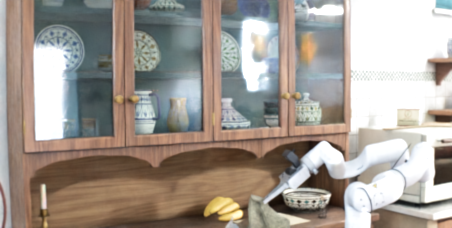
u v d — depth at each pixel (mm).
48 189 2350
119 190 2514
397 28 3382
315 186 3011
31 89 2005
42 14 2020
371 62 3279
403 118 3172
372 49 3279
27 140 2006
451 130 2895
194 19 2342
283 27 2559
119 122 2184
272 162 2931
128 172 2533
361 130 3117
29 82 2001
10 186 2251
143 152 2264
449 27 3642
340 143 2793
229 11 2514
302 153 3029
